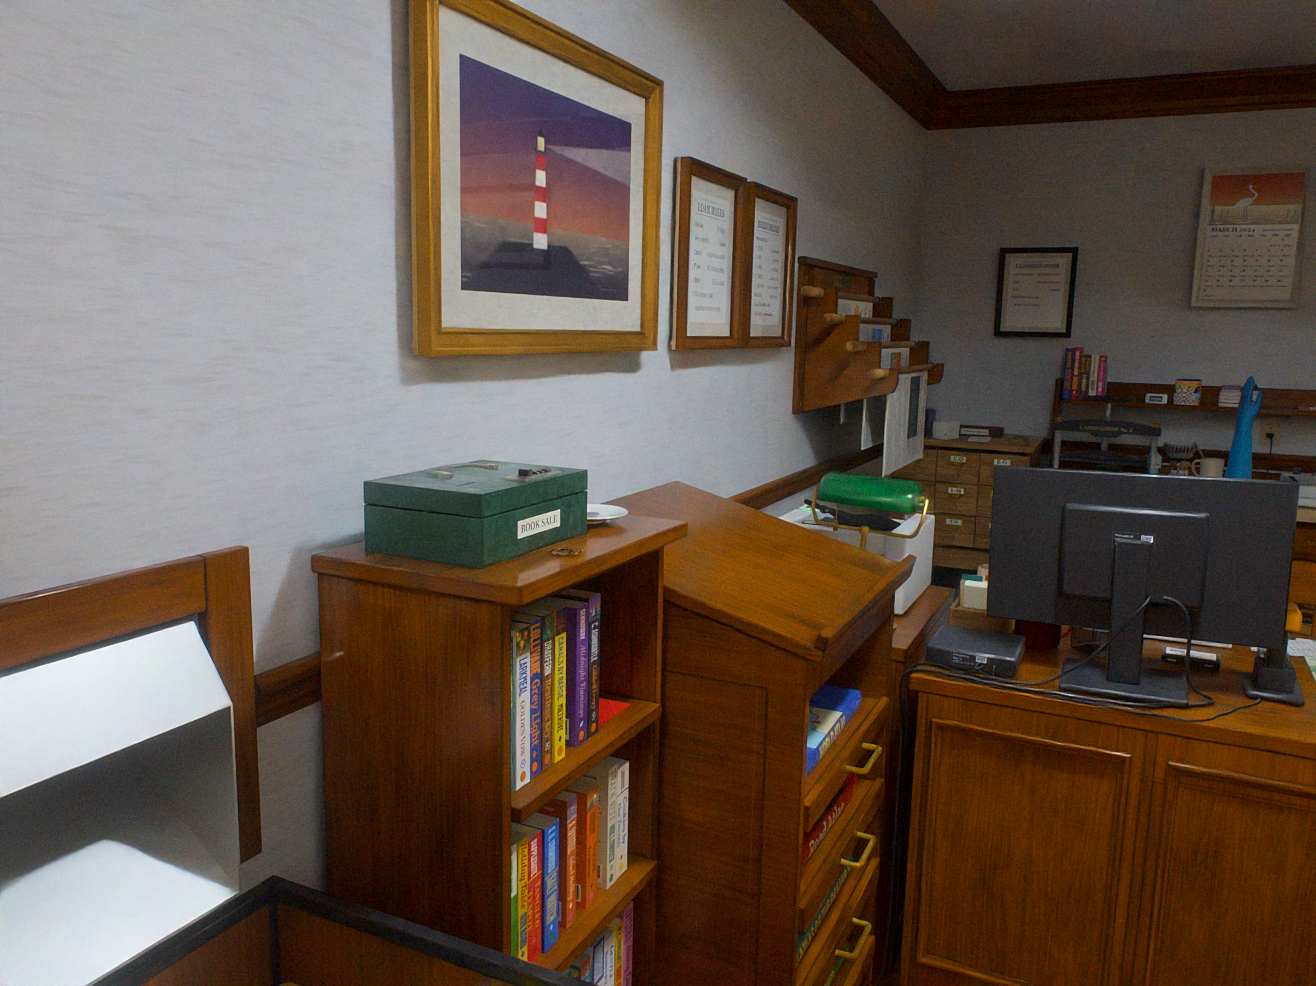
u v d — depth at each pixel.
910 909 2.130
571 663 1.371
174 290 1.083
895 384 2.901
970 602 2.324
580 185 1.763
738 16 2.379
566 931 1.406
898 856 2.189
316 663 1.292
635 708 1.536
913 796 2.094
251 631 1.197
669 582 1.592
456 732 1.209
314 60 1.229
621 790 1.531
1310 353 3.799
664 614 1.597
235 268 1.151
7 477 0.941
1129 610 1.968
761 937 1.599
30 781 0.911
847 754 1.755
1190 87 3.793
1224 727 1.826
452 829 1.233
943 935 2.107
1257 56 3.516
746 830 1.582
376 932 1.158
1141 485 1.973
